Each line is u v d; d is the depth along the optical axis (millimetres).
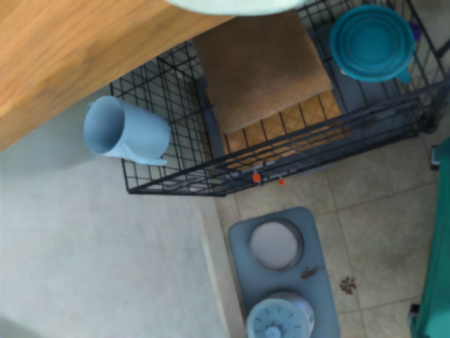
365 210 923
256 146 565
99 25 169
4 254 460
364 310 894
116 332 610
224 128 571
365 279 904
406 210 870
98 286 612
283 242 1009
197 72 1131
